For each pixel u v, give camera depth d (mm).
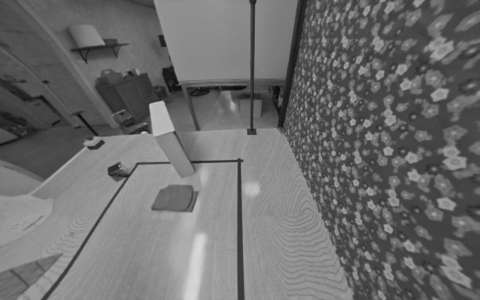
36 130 2319
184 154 459
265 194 466
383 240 198
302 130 517
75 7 1401
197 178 521
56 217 373
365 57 219
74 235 337
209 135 754
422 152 146
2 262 282
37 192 443
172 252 329
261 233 369
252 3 379
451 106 115
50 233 334
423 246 140
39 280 256
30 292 243
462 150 109
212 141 709
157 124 417
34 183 990
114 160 599
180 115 2556
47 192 445
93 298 240
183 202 424
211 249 338
